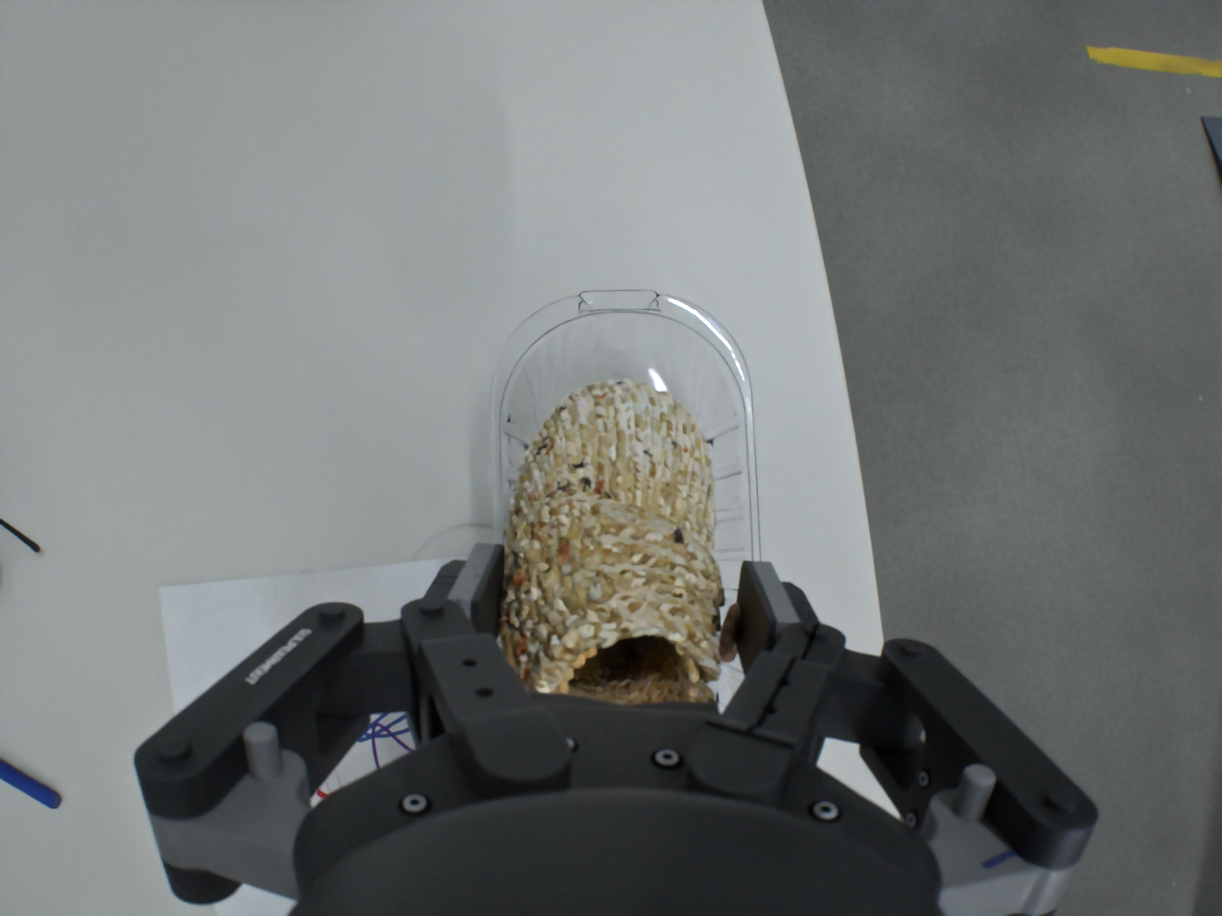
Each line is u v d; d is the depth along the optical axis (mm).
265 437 374
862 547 388
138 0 392
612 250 394
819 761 377
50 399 368
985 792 97
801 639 140
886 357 1234
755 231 400
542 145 397
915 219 1261
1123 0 1359
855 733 138
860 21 1296
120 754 353
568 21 406
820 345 397
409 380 382
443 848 54
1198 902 1183
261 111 390
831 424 393
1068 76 1321
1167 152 1324
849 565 387
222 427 373
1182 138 1332
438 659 114
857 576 387
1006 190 1281
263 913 350
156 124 386
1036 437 1240
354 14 399
